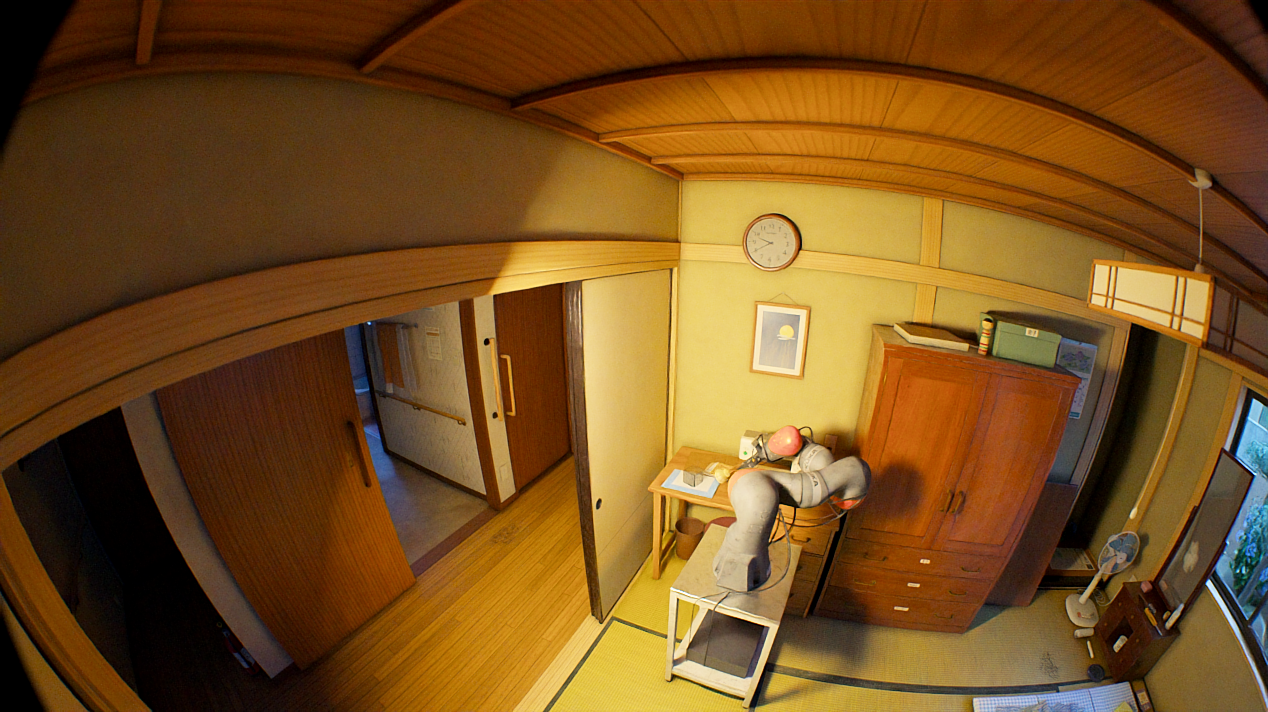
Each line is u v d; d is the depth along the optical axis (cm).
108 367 18.0
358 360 477.7
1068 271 136.6
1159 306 37.4
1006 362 129.8
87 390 14.4
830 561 192.4
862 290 189.7
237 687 89.3
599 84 76.5
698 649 160.5
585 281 144.7
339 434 159.5
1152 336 145.1
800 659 173.4
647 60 67.8
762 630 169.7
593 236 140.9
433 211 77.3
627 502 210.4
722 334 226.5
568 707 147.0
